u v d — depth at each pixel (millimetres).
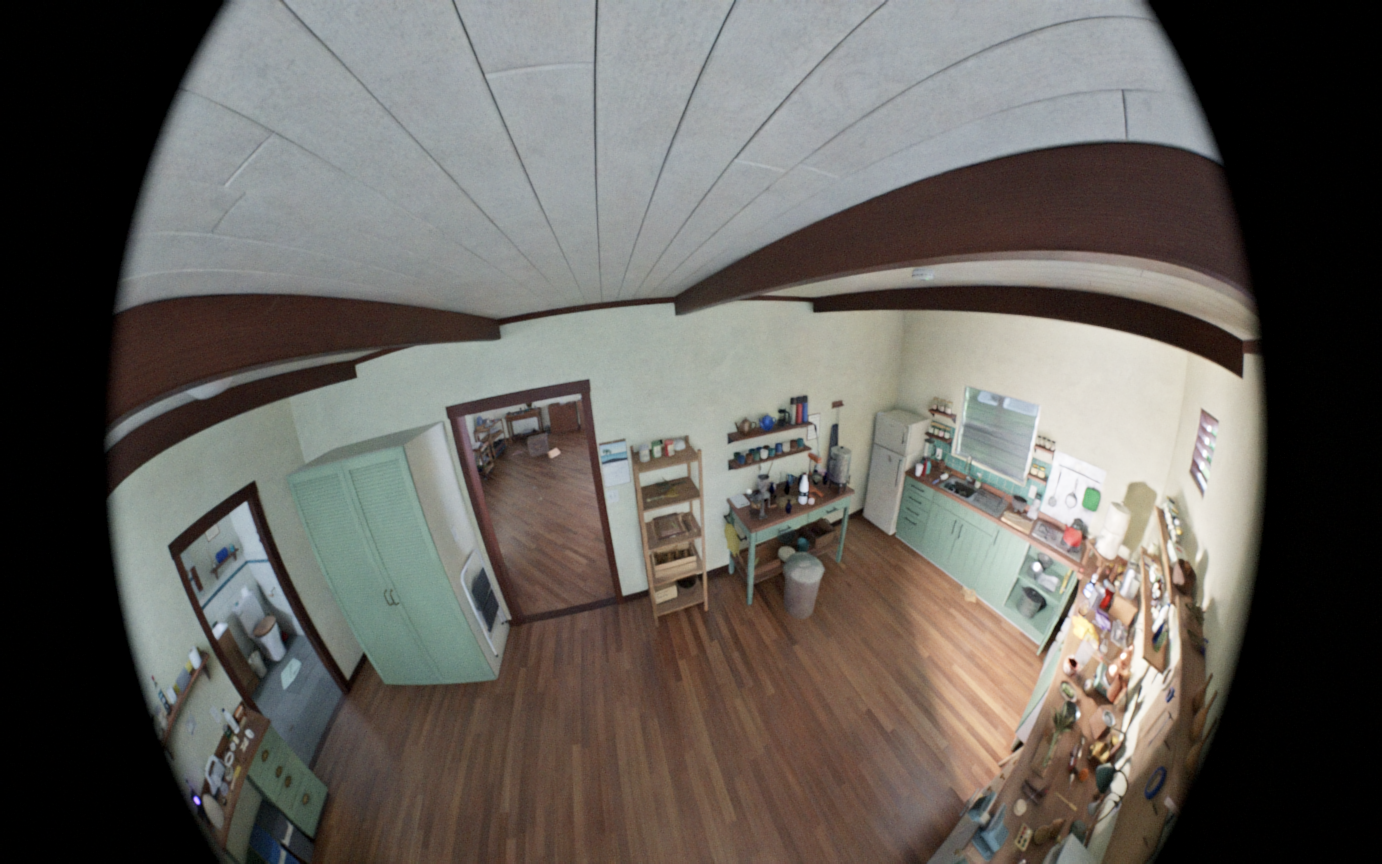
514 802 1279
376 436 1854
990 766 959
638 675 2292
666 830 1246
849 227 635
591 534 4273
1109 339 971
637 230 789
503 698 1982
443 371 1979
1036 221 229
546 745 1693
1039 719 613
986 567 2134
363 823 658
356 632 1550
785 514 2764
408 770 1191
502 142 302
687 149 415
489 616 2193
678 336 2561
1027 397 1933
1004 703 1259
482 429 7321
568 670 2312
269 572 1416
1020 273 795
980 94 167
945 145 292
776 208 674
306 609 1275
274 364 312
